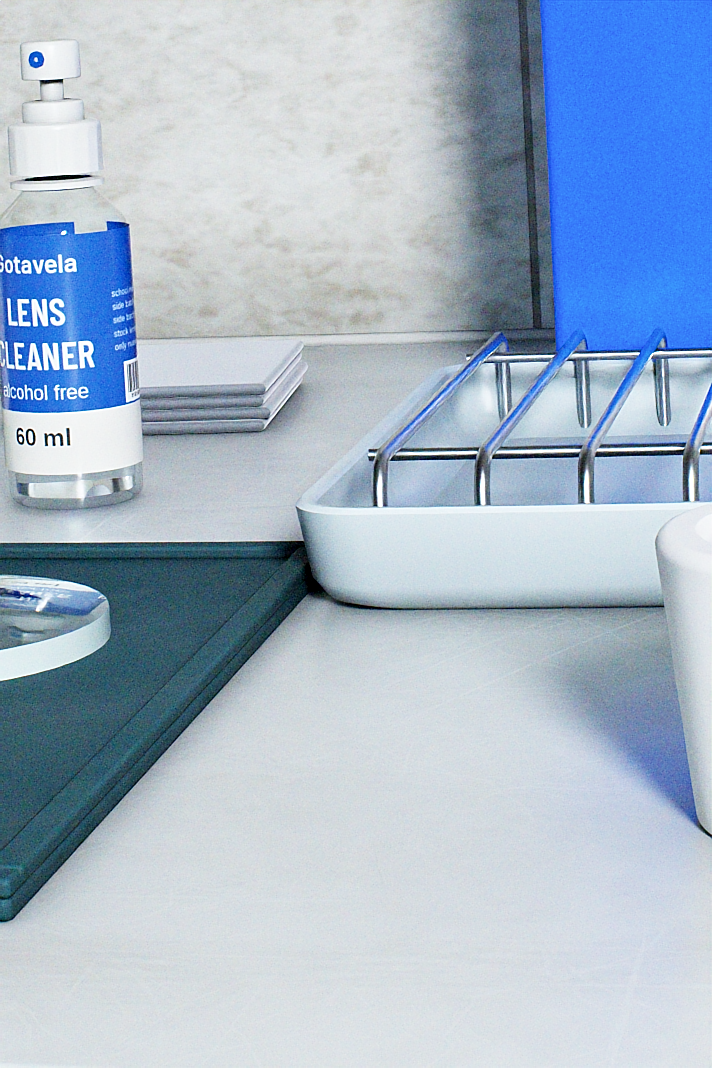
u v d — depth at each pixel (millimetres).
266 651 523
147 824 419
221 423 768
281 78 931
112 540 632
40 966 359
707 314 723
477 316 925
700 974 344
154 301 946
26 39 947
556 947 357
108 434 669
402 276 928
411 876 389
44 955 363
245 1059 324
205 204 939
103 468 669
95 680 491
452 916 371
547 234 918
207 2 933
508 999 339
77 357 665
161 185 942
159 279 945
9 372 671
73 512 667
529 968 350
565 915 369
